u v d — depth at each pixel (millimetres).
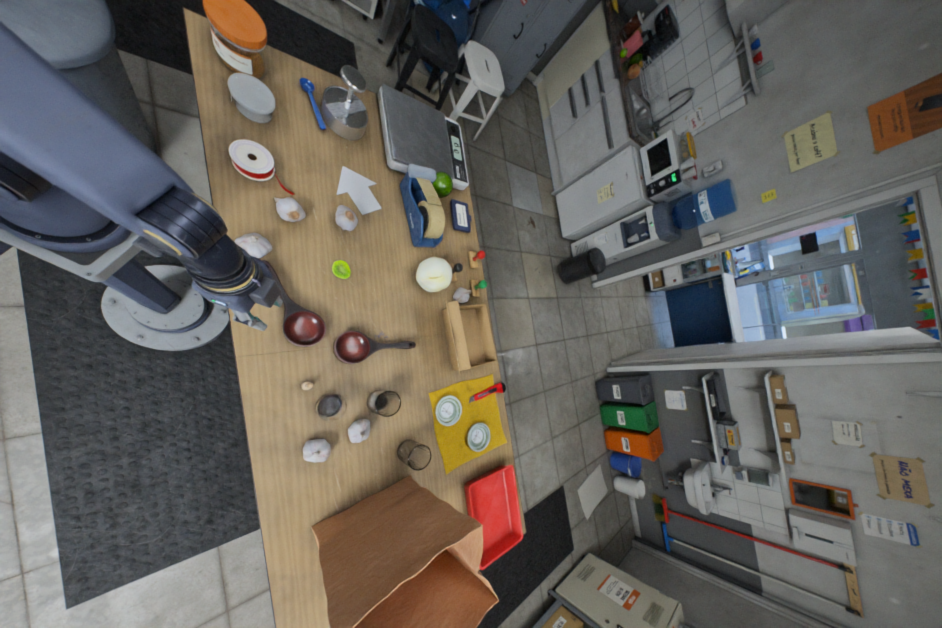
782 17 1921
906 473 1748
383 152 852
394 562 463
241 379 590
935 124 1542
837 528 1927
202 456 1153
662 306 4587
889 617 1867
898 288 4673
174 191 247
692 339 4189
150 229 238
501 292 2335
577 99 2607
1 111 172
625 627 1886
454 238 983
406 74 1701
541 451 2414
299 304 671
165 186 241
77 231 395
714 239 2317
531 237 2667
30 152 184
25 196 319
